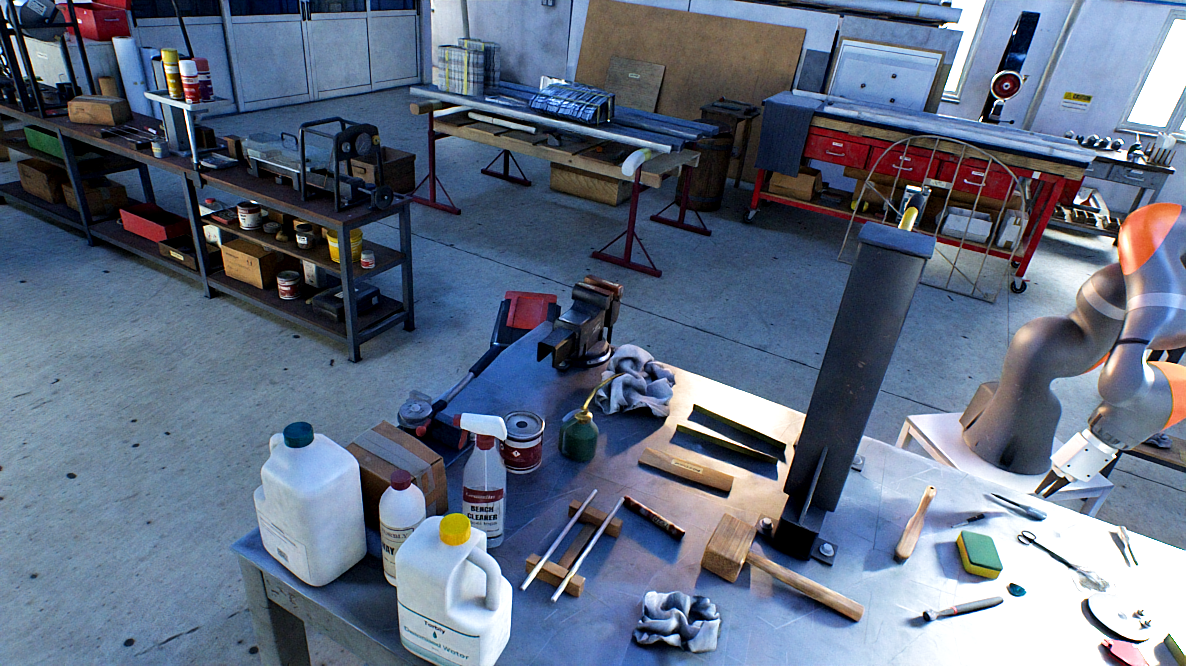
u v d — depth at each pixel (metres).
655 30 6.891
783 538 1.426
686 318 4.108
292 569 1.235
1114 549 1.514
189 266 3.758
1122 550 1.514
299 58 7.531
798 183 5.402
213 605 2.123
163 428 2.805
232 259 3.636
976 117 7.427
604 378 1.808
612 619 1.229
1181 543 2.808
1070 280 5.293
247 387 3.098
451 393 1.690
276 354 3.349
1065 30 6.455
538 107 4.556
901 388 3.651
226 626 2.066
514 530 1.390
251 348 3.373
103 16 5.280
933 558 1.437
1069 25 6.412
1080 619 1.334
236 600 2.147
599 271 4.574
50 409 2.838
